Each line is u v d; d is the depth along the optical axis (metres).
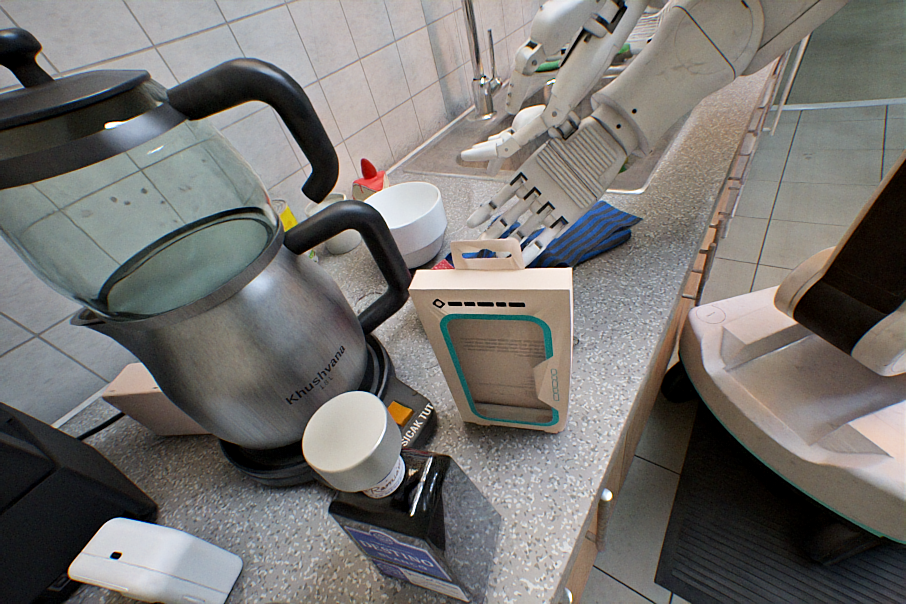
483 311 0.254
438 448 0.356
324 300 0.318
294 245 0.309
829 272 0.717
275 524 0.339
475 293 0.244
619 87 0.347
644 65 0.334
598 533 0.440
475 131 0.867
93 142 0.194
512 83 0.275
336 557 0.309
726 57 0.317
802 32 0.318
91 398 0.508
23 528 0.287
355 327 0.359
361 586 0.291
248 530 0.341
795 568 0.930
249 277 0.259
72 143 0.191
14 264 0.428
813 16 0.311
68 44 0.421
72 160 0.191
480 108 0.889
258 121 0.584
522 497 0.311
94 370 0.503
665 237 0.489
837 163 1.948
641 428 1.003
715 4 0.311
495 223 0.393
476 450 0.347
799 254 1.595
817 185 1.866
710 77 0.322
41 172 0.189
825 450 0.795
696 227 0.489
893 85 2.326
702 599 0.925
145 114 0.209
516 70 0.273
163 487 0.392
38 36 0.406
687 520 1.038
